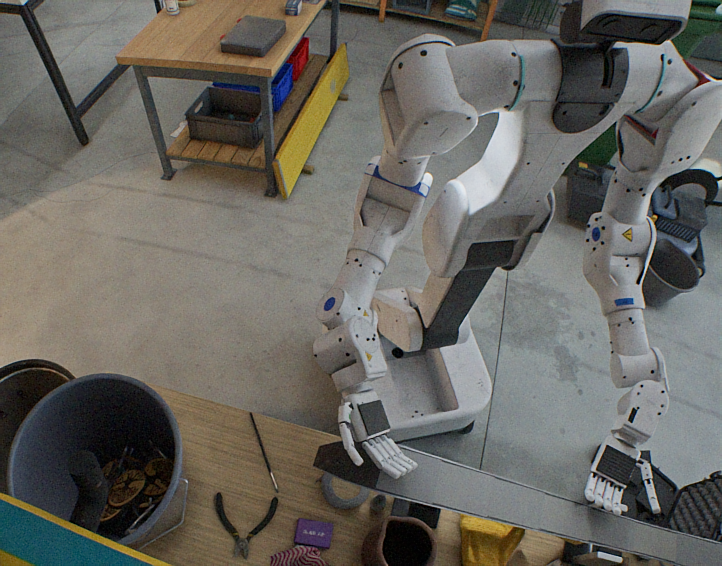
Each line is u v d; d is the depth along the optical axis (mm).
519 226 918
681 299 2228
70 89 2884
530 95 552
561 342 2108
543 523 848
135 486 904
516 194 779
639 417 802
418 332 1349
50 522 344
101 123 2707
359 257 864
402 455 855
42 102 2838
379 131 2636
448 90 553
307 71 2610
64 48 3116
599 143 2231
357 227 879
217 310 2155
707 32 1622
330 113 2700
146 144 2605
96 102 2804
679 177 2220
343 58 2642
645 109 590
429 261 1055
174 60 1719
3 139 2696
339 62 2593
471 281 1092
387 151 763
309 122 2389
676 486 1717
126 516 963
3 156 2627
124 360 2066
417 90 567
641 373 831
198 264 2252
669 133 605
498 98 555
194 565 935
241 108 2375
